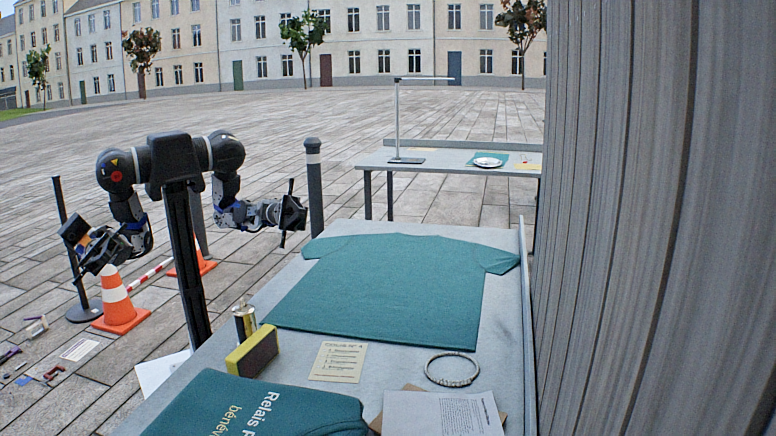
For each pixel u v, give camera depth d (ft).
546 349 2.402
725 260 0.535
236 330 3.306
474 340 3.410
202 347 3.336
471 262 4.781
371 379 3.012
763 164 0.443
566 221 2.084
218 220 4.459
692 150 0.667
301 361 3.206
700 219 0.629
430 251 5.087
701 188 0.629
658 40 0.817
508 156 10.306
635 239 0.980
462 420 2.573
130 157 3.472
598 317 1.282
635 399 0.874
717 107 0.568
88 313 8.437
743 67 0.482
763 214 0.442
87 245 2.940
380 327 3.618
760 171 0.450
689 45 0.659
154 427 2.204
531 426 2.261
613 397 1.009
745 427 0.417
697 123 0.644
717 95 0.566
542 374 2.442
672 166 0.761
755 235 0.458
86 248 2.921
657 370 0.748
